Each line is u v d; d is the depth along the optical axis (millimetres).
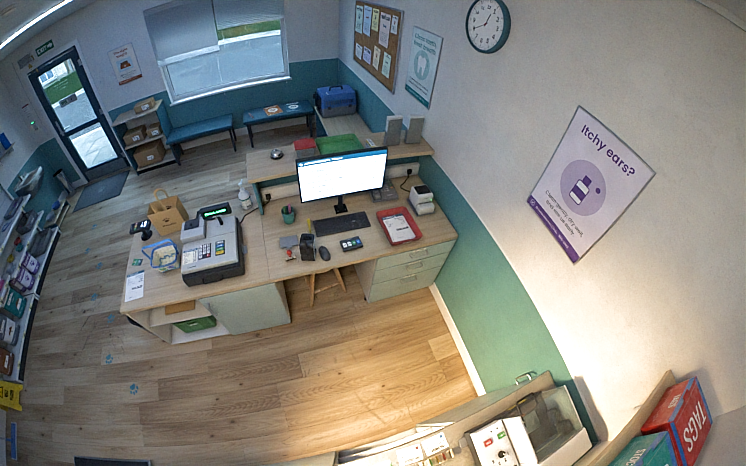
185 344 1972
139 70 2472
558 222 946
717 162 274
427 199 1794
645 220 562
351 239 1668
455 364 1946
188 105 3145
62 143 2607
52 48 1613
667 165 443
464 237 1696
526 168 1063
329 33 2963
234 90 3227
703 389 313
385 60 2039
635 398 589
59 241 2557
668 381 423
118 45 2097
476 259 1613
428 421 1482
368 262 1879
